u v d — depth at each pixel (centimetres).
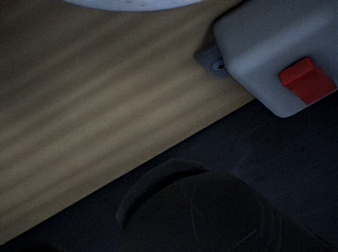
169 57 43.4
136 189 10.1
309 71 39.5
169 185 9.8
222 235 9.0
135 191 10.1
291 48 39.4
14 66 41.3
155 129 47.7
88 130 46.4
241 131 47.9
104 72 43.1
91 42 41.2
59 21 39.7
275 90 41.6
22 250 11.0
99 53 42.0
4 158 46.6
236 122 48.3
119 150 48.4
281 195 45.1
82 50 41.5
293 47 39.4
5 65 41.1
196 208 9.2
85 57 41.9
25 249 11.0
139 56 42.8
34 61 41.3
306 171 44.9
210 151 48.5
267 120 47.3
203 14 41.5
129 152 48.8
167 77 44.5
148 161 50.5
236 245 9.0
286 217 9.7
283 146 46.2
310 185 44.5
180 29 42.0
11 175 47.9
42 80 42.5
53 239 51.9
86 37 40.9
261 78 40.6
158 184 10.0
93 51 41.7
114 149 48.2
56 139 46.3
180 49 43.1
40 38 40.2
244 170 46.9
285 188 45.2
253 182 46.3
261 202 9.5
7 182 48.3
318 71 39.9
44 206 51.0
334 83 41.5
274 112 43.3
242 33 40.3
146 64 43.4
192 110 47.1
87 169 49.1
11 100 43.1
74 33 40.5
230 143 48.0
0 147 45.8
